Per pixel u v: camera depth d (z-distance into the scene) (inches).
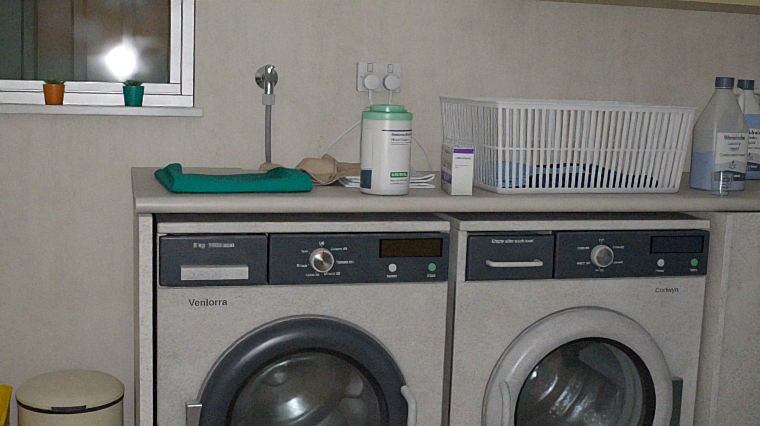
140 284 74.93
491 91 106.26
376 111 81.41
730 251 87.34
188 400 78.91
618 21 108.76
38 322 97.97
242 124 100.20
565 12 107.07
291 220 79.76
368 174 81.81
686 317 89.18
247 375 78.16
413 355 83.13
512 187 85.44
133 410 101.59
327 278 80.08
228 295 78.51
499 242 83.32
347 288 80.86
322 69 101.42
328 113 102.22
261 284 79.58
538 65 107.16
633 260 86.74
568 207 84.31
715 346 88.41
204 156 99.72
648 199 86.35
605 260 85.13
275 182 80.80
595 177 88.66
